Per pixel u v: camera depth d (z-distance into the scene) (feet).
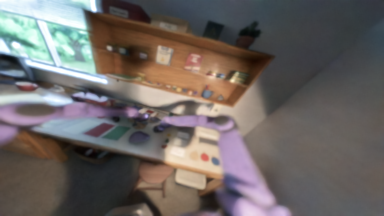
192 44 2.135
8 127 0.600
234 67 2.357
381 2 1.599
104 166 2.935
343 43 1.931
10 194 2.044
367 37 1.767
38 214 1.896
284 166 2.151
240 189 0.548
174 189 2.797
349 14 1.714
